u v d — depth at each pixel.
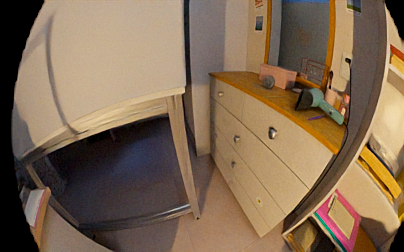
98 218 0.589
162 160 1.262
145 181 1.022
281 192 0.419
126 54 0.202
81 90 0.167
